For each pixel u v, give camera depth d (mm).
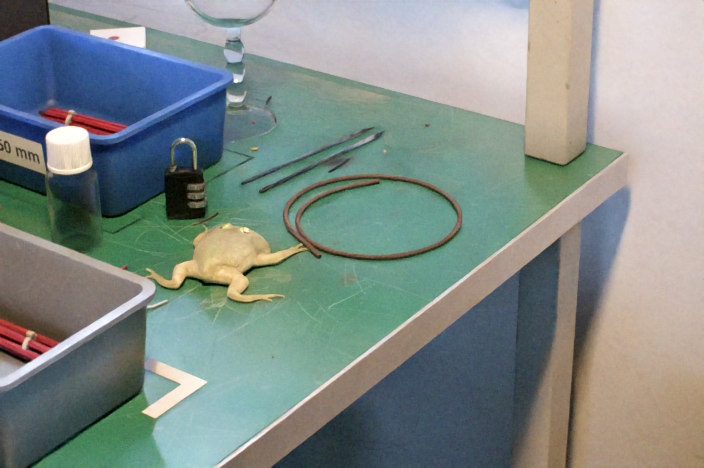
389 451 1691
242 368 1037
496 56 1404
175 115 1239
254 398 1005
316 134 1362
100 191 1213
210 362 1043
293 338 1069
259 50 1569
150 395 1009
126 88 1360
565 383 1424
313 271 1150
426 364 1607
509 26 1383
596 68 1347
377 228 1208
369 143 1344
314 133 1363
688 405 1432
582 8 1248
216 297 1118
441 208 1236
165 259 1168
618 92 1344
